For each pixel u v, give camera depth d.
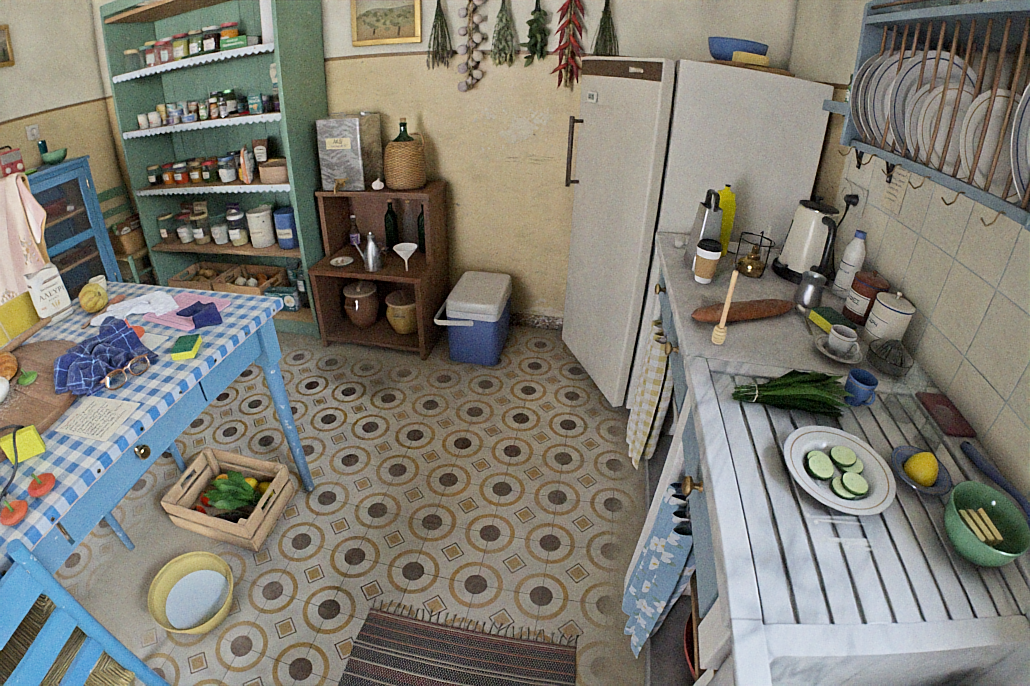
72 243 2.078
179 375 0.960
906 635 0.405
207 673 1.035
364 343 2.412
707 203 1.230
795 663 0.419
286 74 1.835
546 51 1.922
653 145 1.421
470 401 2.127
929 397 0.766
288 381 2.205
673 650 1.122
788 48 1.688
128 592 1.194
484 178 2.297
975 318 0.707
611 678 1.114
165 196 2.488
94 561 1.261
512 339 2.579
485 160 2.247
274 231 2.411
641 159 1.499
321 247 2.415
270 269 2.738
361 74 2.109
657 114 1.367
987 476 0.589
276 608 1.242
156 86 2.209
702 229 1.203
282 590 1.296
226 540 1.392
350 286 2.468
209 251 2.377
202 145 2.424
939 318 0.822
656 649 1.128
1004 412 0.607
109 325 0.998
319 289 2.310
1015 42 0.480
